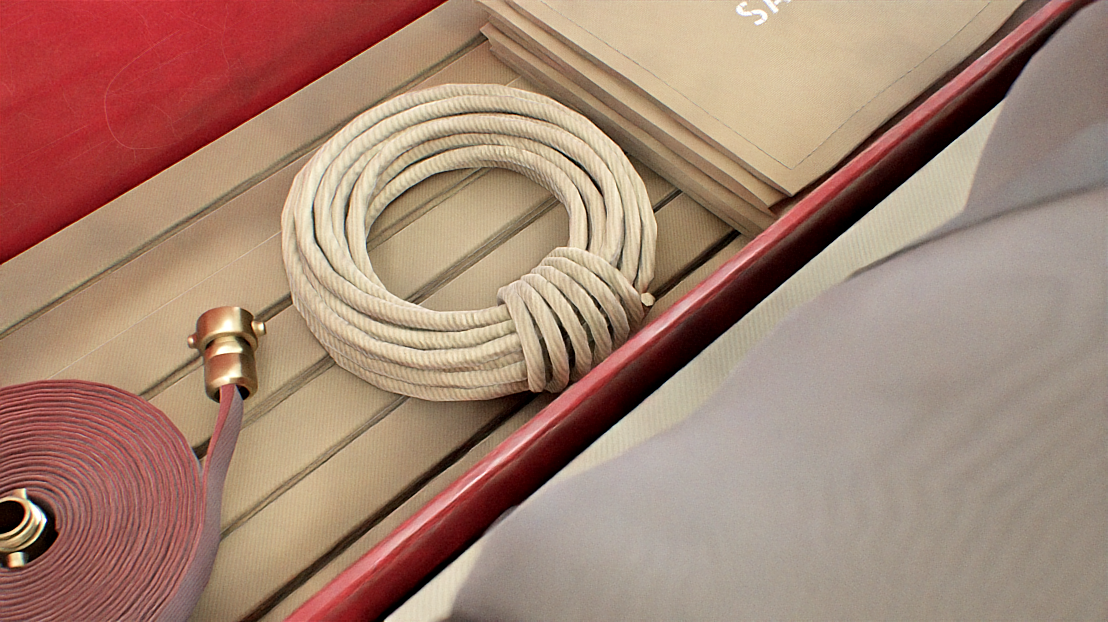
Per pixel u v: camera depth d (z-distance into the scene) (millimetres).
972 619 197
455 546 601
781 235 662
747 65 1018
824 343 308
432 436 935
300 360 967
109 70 1000
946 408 244
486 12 1218
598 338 901
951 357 259
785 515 233
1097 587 195
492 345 887
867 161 692
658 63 1020
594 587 226
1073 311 252
